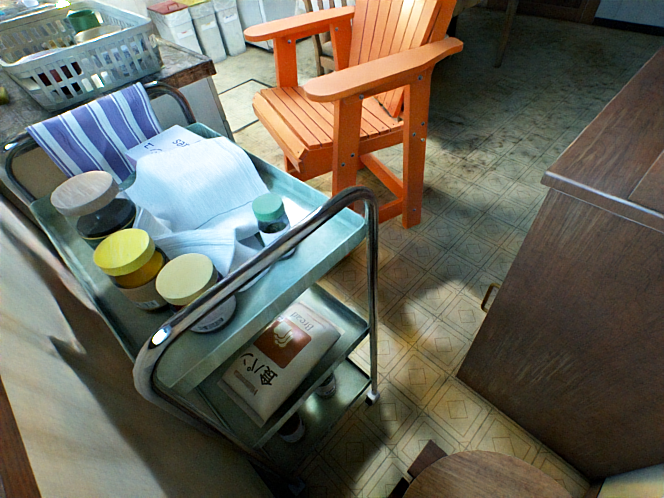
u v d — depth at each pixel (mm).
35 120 723
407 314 1260
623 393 642
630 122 552
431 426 1015
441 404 1052
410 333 1211
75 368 380
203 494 438
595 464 845
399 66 932
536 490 474
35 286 467
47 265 606
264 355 628
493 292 1293
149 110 631
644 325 529
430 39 1017
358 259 1445
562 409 806
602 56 2503
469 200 1627
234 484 614
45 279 532
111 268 372
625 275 503
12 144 524
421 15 1011
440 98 2279
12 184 546
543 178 499
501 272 1349
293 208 562
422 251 1447
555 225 534
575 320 619
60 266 690
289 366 618
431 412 1040
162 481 360
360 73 921
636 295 509
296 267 482
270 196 437
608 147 514
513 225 1504
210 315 393
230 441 469
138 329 436
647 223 437
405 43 1097
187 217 523
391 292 1327
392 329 1226
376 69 930
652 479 684
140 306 432
